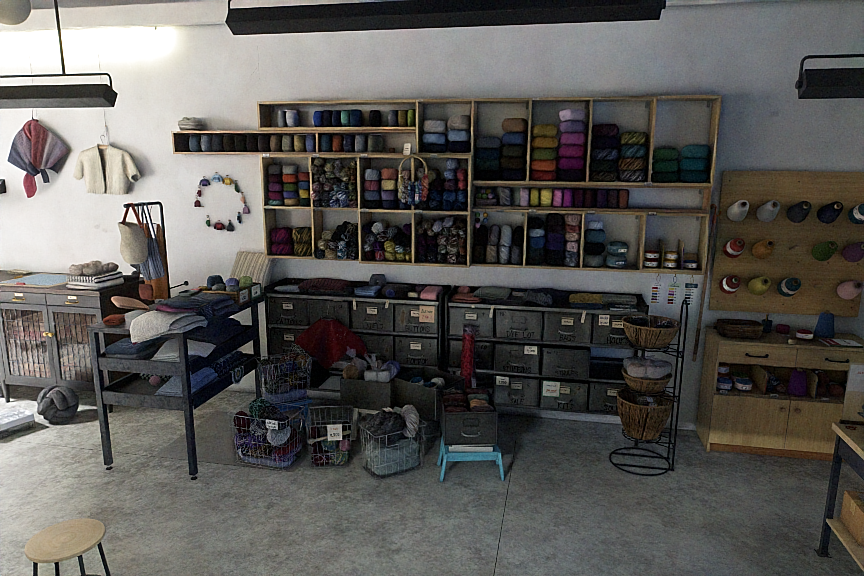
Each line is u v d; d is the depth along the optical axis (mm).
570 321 4405
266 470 4123
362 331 4737
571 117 4318
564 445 4519
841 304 4369
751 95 4239
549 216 4520
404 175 4563
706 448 4436
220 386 4229
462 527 3493
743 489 3923
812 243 4326
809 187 4257
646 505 3731
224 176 5141
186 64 5007
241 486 3918
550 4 1582
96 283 4857
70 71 5225
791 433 4262
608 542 3364
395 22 1682
